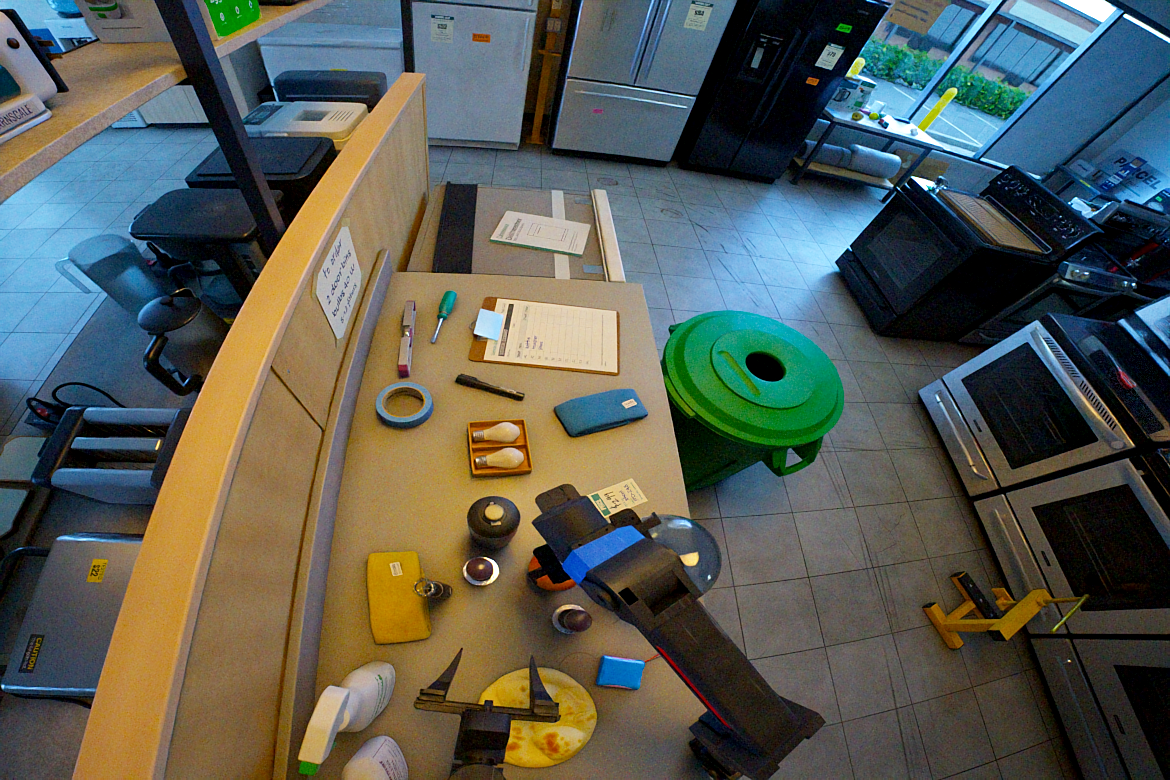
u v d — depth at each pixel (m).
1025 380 1.999
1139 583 1.396
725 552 1.711
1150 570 1.516
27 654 0.447
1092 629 1.357
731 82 2.761
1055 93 3.322
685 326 1.436
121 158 2.653
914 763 1.279
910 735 1.340
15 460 0.658
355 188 0.785
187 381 0.776
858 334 2.646
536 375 0.996
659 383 1.037
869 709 1.388
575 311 1.121
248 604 0.464
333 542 0.717
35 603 0.486
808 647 1.513
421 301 1.070
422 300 1.073
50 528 0.630
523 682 0.623
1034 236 2.086
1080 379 1.521
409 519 0.768
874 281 2.906
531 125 3.676
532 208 1.508
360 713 0.462
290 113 1.084
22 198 2.262
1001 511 1.814
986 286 2.197
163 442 0.607
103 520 0.660
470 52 2.511
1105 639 1.305
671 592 0.363
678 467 0.918
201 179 0.823
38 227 2.132
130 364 0.850
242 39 0.485
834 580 1.694
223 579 0.420
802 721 0.335
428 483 0.814
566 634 0.692
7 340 1.677
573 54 2.541
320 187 0.750
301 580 0.597
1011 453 1.798
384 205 1.027
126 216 2.294
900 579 1.731
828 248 3.203
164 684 0.307
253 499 0.501
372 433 0.853
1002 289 2.225
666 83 2.758
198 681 0.351
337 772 0.511
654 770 0.576
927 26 2.881
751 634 1.522
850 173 3.826
